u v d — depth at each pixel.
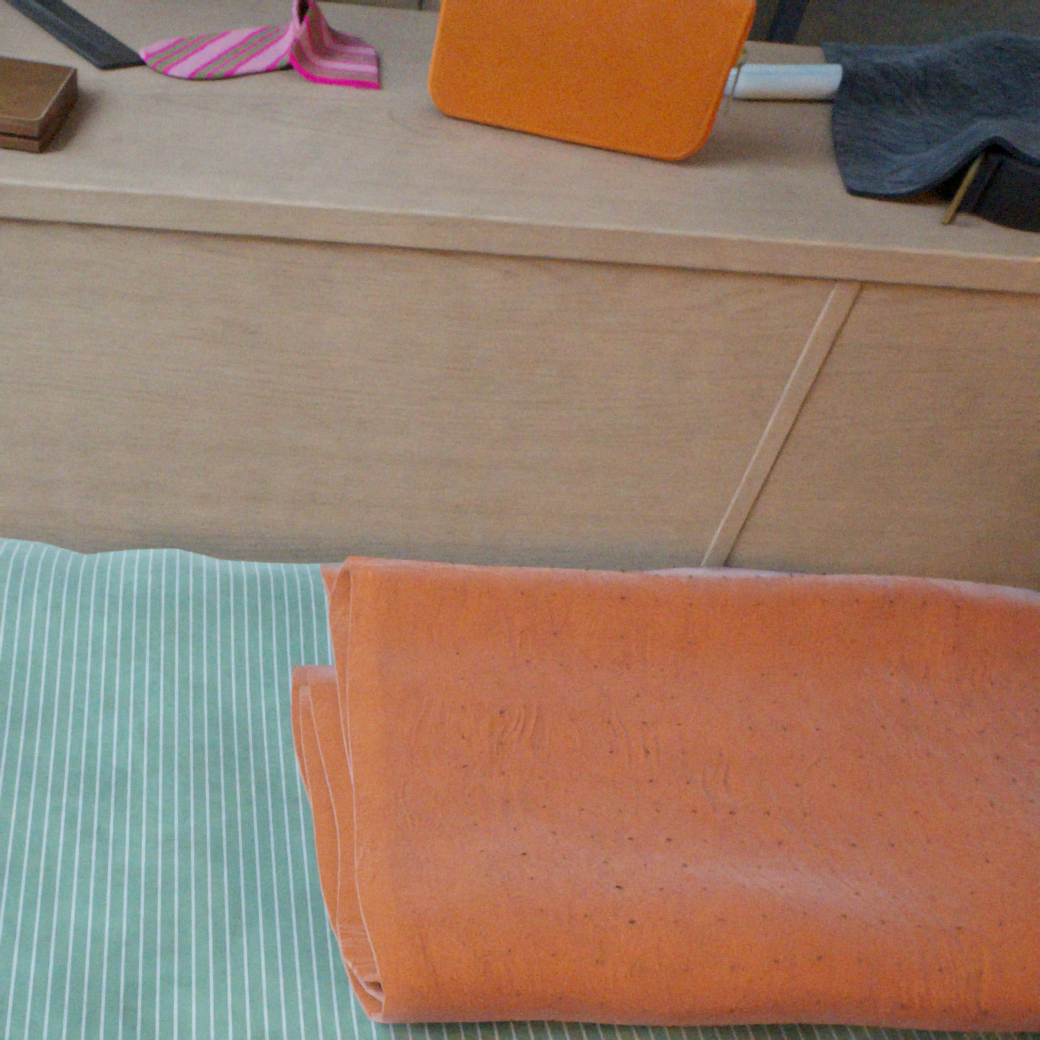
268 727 0.716
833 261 0.781
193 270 0.779
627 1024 0.574
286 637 0.758
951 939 0.585
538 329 0.818
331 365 0.834
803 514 0.944
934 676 0.730
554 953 0.557
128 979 0.592
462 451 0.890
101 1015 0.577
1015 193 0.796
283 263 0.777
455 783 0.640
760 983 0.562
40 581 0.757
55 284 0.784
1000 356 0.844
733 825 0.642
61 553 0.796
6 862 0.622
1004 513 0.949
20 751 0.673
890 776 0.676
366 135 0.819
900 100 0.929
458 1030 0.592
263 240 0.766
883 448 0.899
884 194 0.819
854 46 1.022
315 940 0.621
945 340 0.833
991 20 2.210
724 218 0.782
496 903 0.571
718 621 0.724
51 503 0.915
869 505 0.939
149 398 0.849
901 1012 0.573
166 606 0.752
